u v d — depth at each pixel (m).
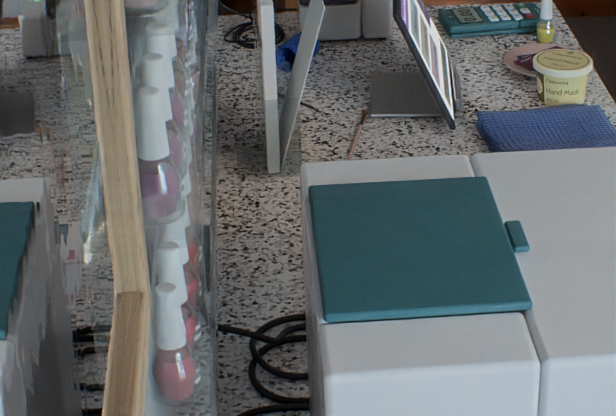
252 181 1.677
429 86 1.750
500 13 2.099
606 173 1.103
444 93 1.790
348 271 0.960
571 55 1.867
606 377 0.886
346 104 1.870
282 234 1.564
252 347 1.347
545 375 0.881
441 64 1.878
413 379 0.871
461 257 0.975
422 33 1.819
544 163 1.119
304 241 1.097
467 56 2.014
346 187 1.068
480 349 0.890
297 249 1.535
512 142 1.717
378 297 0.930
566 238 1.013
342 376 0.867
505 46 2.047
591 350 0.887
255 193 1.650
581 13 4.633
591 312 0.926
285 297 1.449
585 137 1.728
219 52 2.037
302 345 1.371
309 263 1.007
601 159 1.124
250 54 2.028
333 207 1.040
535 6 2.132
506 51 2.030
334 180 1.096
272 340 1.316
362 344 0.896
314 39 1.625
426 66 1.748
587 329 0.908
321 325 0.924
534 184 1.087
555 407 0.893
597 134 1.731
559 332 0.905
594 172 1.104
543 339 0.899
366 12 2.041
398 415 0.883
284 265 1.505
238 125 1.816
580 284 0.957
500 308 0.923
